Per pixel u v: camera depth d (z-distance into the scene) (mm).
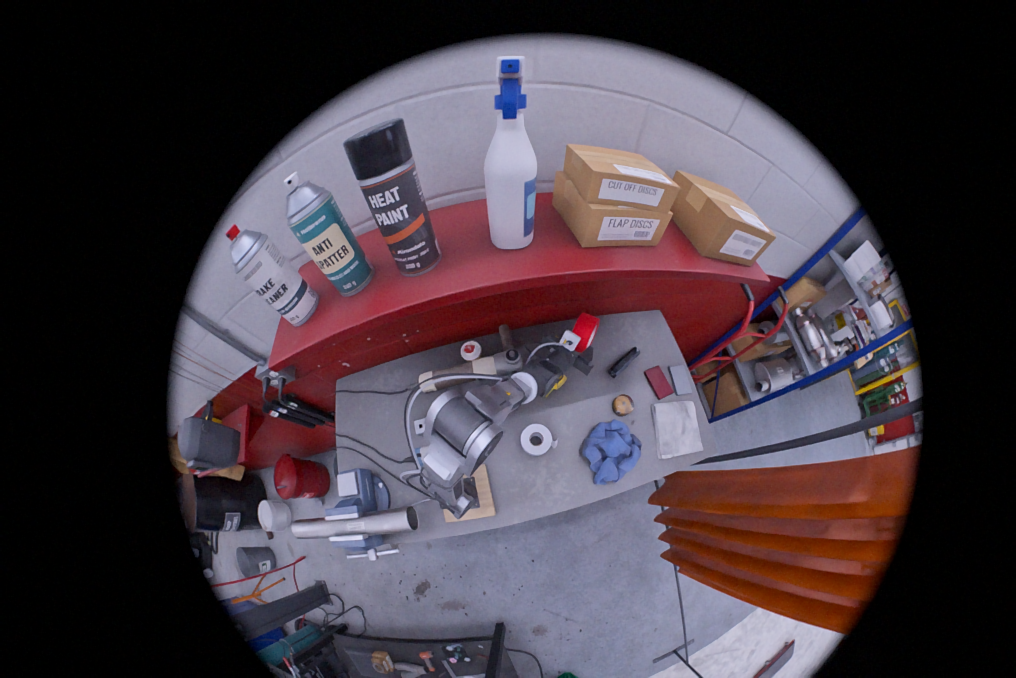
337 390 691
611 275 310
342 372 694
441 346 773
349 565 1247
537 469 690
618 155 226
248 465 1112
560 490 679
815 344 706
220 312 208
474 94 142
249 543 1066
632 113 193
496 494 663
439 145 213
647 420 753
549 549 1430
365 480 570
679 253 330
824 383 2077
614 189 222
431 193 296
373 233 306
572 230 313
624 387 777
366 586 1220
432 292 270
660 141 245
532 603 1317
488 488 650
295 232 135
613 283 685
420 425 676
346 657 821
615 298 765
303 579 1121
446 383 692
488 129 209
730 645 1183
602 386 772
